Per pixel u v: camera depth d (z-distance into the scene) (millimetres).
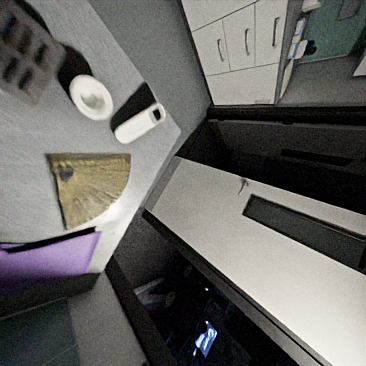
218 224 1148
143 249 2011
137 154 354
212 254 1082
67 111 223
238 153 3269
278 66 1116
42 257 257
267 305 821
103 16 821
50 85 200
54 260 275
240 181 1196
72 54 205
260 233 977
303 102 1299
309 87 1320
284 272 839
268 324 817
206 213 1239
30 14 167
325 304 716
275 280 845
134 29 962
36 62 183
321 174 2996
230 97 1636
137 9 934
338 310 689
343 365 625
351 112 1077
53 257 271
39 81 171
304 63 1435
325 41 1230
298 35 967
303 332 716
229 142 2353
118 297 418
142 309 414
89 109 213
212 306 4052
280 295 810
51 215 259
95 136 267
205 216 1233
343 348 641
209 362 3251
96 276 397
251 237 995
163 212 1491
